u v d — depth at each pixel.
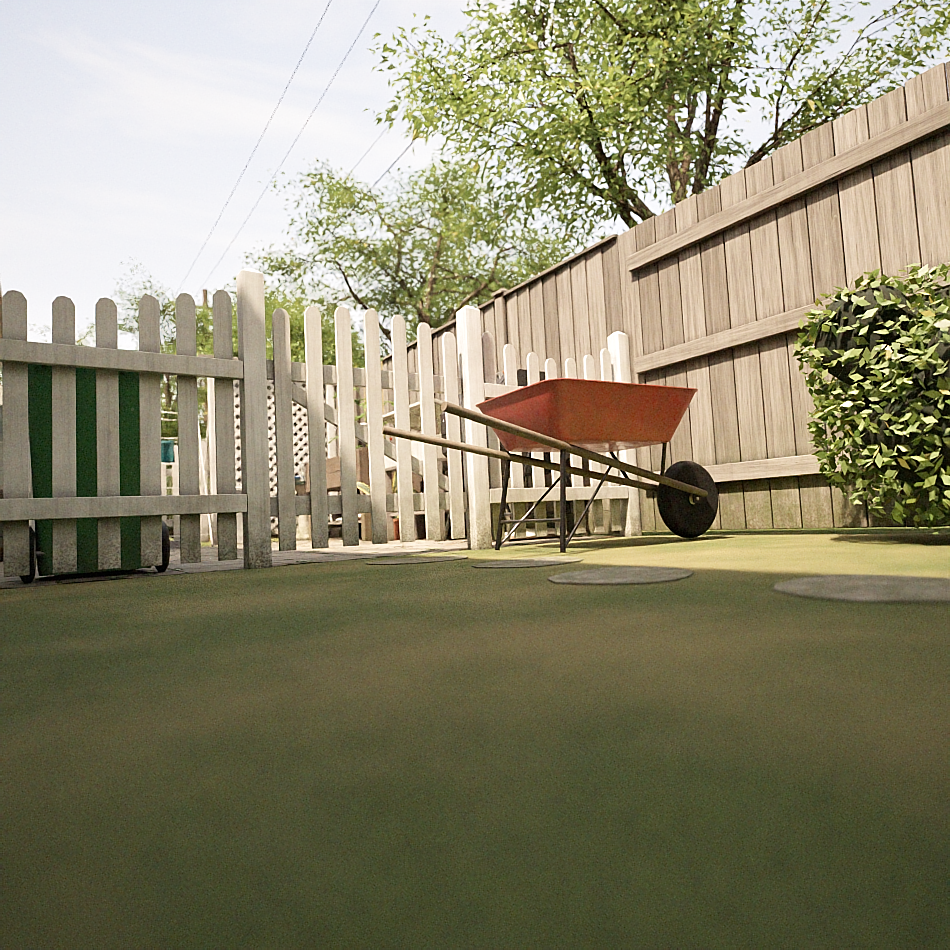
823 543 2.264
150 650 0.845
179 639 0.920
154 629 1.029
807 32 7.205
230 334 2.519
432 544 3.953
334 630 0.930
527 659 0.681
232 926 0.248
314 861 0.293
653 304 3.611
